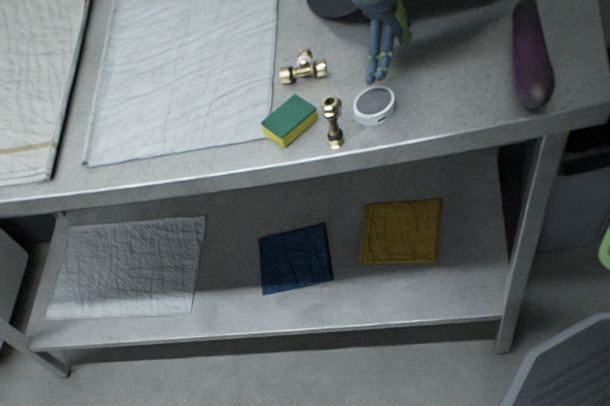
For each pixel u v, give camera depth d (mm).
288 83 1044
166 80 1134
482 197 1589
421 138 906
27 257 2190
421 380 1632
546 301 1641
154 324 1701
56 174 1105
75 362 1998
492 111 890
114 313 1756
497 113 886
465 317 1445
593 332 1306
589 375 1267
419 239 1576
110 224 1917
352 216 1681
